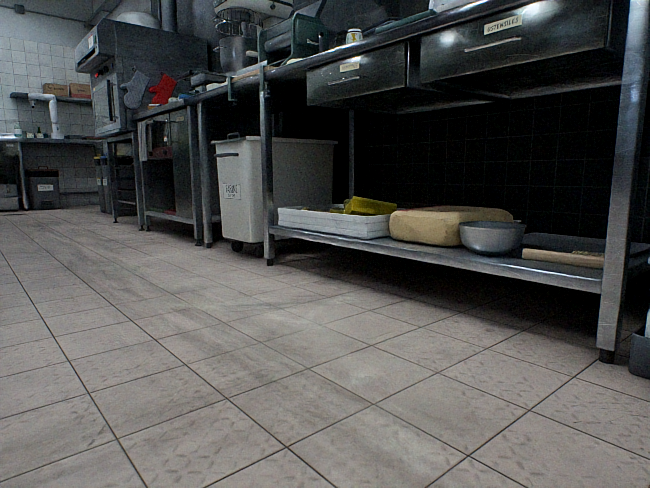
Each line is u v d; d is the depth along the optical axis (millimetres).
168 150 2961
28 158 6010
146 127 3135
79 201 6472
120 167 3827
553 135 1699
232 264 2215
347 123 2564
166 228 3685
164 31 3471
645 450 722
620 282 1001
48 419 825
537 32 1053
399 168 2303
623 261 993
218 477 665
